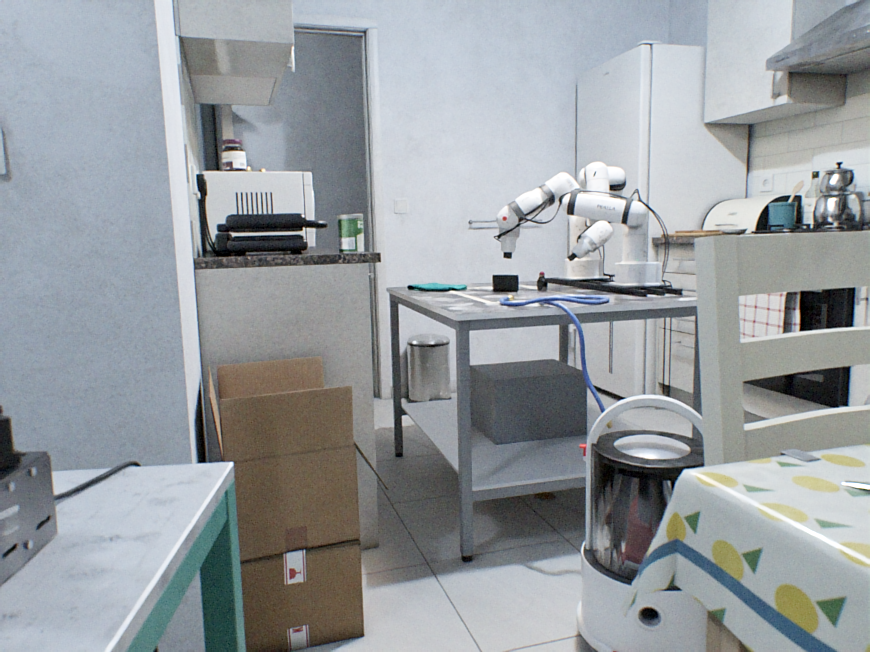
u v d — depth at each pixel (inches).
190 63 77.84
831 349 35.53
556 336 163.71
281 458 58.70
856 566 16.53
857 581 16.43
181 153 63.97
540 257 159.76
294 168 200.02
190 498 22.50
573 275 104.15
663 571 23.35
